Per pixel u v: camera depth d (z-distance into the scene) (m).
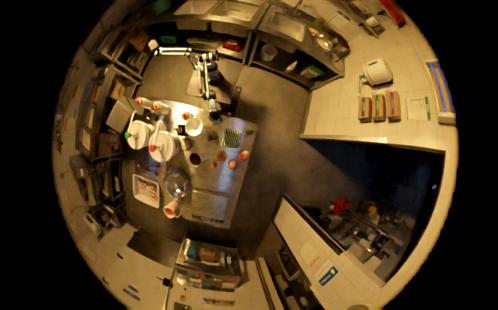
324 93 1.593
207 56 0.567
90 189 0.587
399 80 0.432
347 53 1.088
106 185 1.048
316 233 1.064
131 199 1.567
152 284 0.583
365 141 0.846
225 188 1.018
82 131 0.522
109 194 1.061
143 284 0.462
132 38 0.736
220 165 0.992
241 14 1.065
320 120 1.599
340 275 0.513
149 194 0.876
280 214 1.918
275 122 1.976
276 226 1.889
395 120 0.536
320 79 1.737
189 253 1.472
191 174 0.951
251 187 2.007
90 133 0.587
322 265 0.758
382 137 0.664
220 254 1.731
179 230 1.827
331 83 1.448
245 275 1.613
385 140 0.631
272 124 1.970
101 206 0.930
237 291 1.178
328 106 1.469
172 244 1.681
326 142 2.216
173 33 1.178
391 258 0.527
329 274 0.614
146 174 0.861
